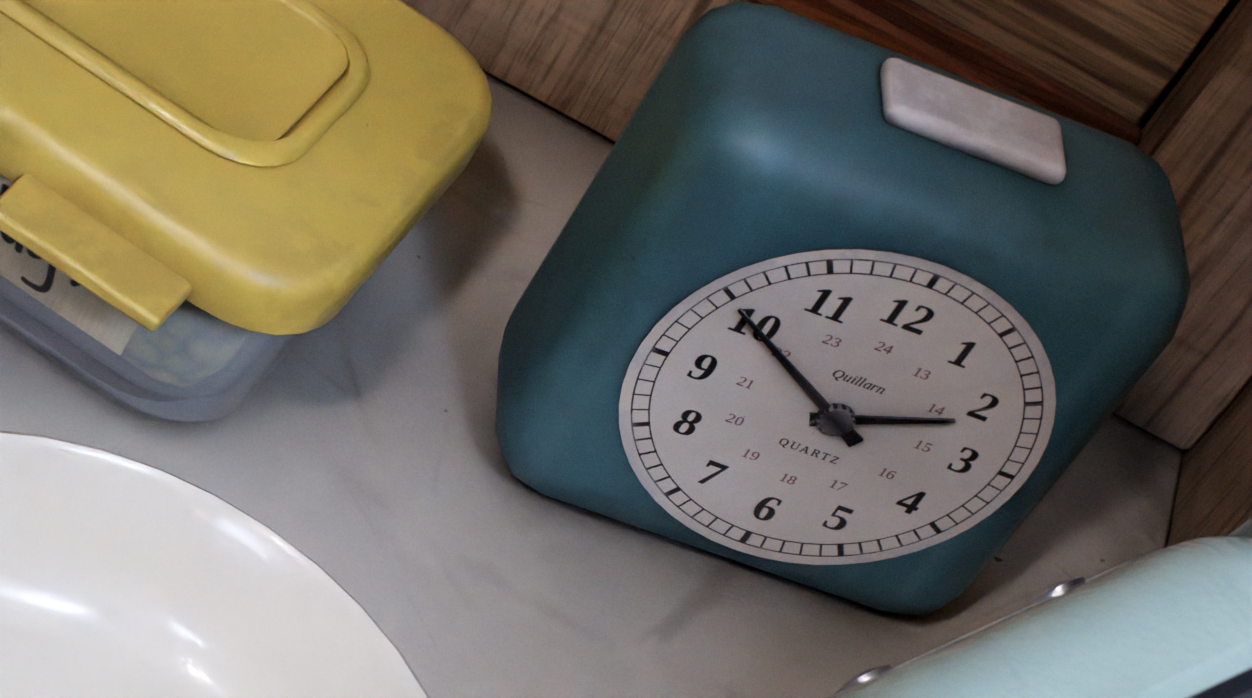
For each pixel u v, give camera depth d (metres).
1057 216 0.506
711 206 0.500
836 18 0.592
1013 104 0.513
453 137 0.529
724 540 0.546
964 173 0.503
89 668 0.477
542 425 0.536
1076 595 0.120
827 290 0.507
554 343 0.531
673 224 0.505
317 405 0.547
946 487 0.534
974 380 0.518
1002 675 0.116
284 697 0.476
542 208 0.602
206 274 0.493
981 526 0.541
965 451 0.529
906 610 0.558
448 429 0.555
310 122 0.515
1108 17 0.593
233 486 0.527
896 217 0.499
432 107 0.532
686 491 0.539
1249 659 0.117
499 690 0.521
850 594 0.556
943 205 0.501
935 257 0.503
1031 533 0.596
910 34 0.593
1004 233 0.503
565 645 0.533
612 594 0.544
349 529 0.531
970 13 0.600
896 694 0.116
